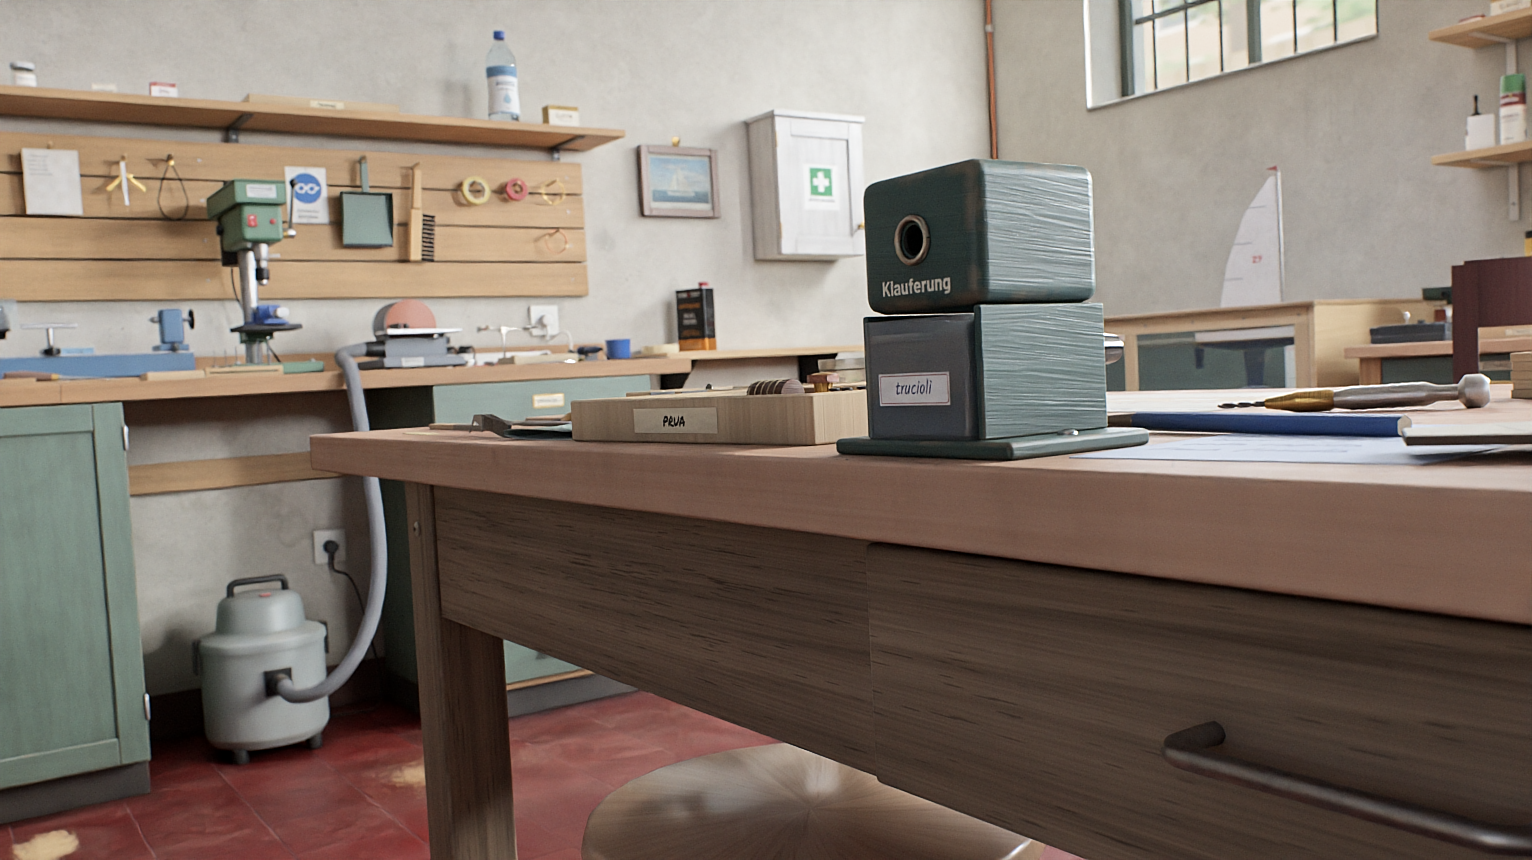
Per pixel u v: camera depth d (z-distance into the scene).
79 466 2.510
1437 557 0.272
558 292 3.603
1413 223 3.342
